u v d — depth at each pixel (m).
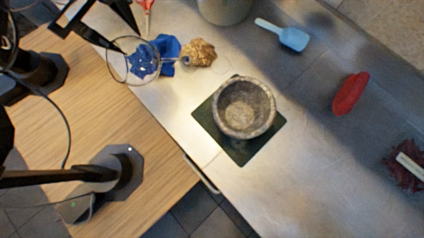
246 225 1.298
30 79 0.680
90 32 0.304
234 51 0.635
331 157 0.541
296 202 0.509
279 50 0.637
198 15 0.675
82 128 0.698
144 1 0.678
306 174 0.528
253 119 0.540
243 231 1.288
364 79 0.515
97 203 0.613
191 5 0.687
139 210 0.624
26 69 0.664
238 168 0.532
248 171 0.530
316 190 0.517
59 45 0.795
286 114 0.576
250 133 0.434
